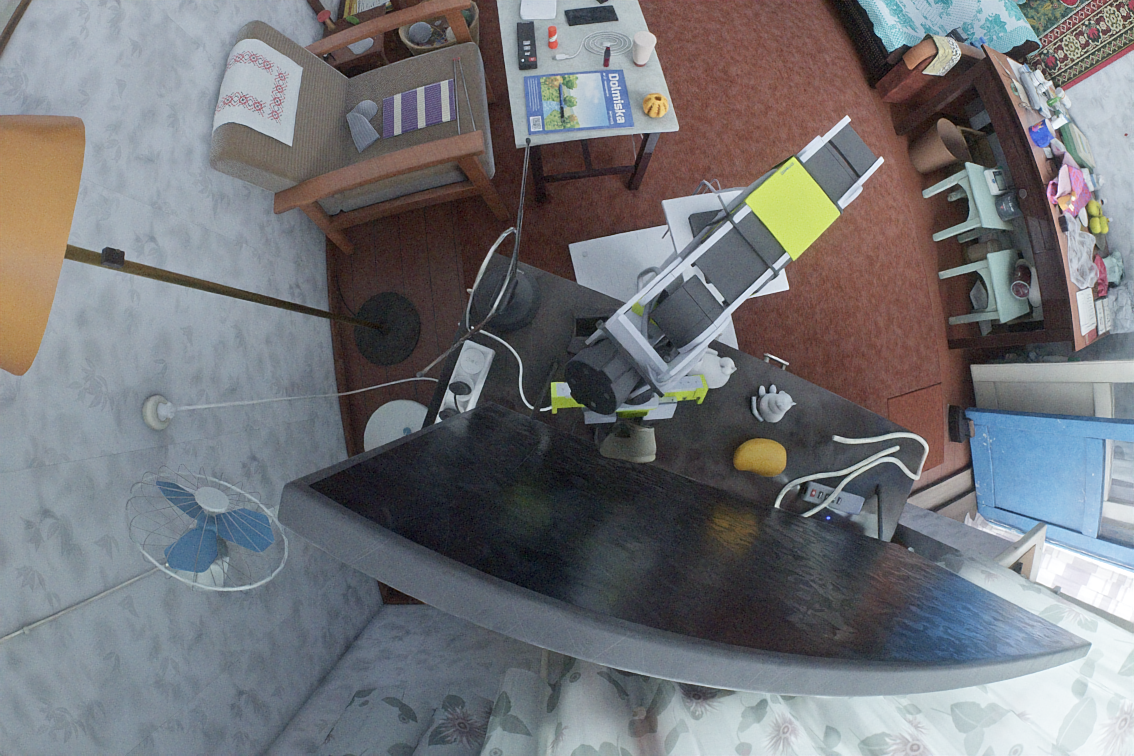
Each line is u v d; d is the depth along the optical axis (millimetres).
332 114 1085
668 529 348
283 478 1042
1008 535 1155
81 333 432
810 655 170
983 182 1162
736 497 669
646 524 341
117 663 320
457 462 317
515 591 167
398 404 1486
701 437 784
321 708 781
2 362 178
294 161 940
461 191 1207
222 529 525
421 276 1525
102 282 487
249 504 869
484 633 1211
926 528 1155
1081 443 740
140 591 451
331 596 1115
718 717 607
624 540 283
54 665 180
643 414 474
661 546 296
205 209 808
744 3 1556
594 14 1034
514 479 334
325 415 1349
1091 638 212
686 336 346
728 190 764
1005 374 1208
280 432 1073
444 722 673
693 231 787
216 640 599
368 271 1528
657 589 216
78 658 239
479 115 1127
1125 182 543
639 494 447
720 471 782
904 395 1489
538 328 793
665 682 699
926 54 1041
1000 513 1232
